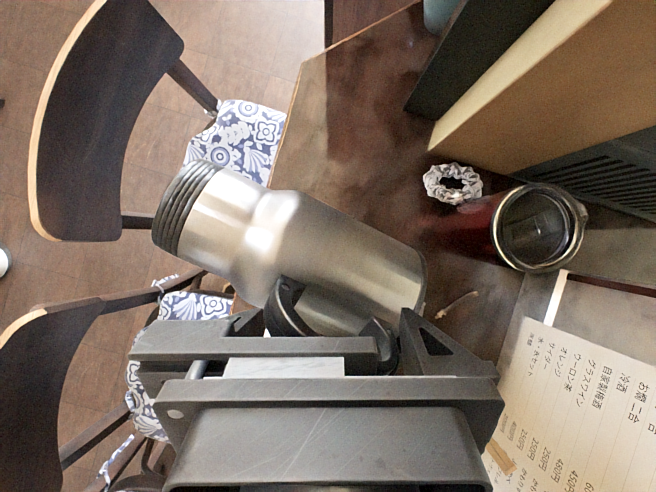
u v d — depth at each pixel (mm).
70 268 1354
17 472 506
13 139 1326
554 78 224
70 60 419
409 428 79
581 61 202
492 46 267
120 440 1388
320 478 69
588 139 291
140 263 1363
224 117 709
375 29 431
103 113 494
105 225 526
